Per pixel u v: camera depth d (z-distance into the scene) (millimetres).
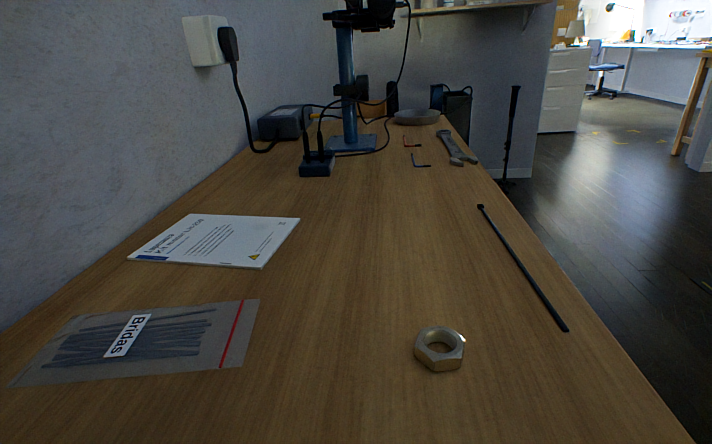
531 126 2575
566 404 197
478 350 235
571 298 274
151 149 473
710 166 2586
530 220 2108
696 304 1400
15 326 287
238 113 750
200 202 501
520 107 2526
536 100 2498
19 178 304
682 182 2459
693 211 2078
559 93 3658
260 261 345
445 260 332
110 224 401
